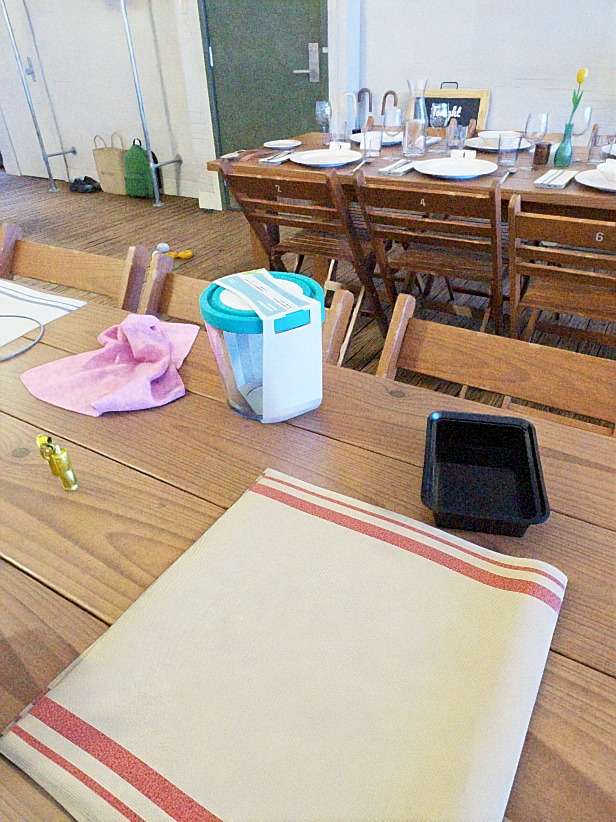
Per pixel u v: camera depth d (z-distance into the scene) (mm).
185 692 423
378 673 430
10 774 385
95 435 712
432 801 354
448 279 2705
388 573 508
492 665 425
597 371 796
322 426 711
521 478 597
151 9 4238
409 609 476
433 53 3349
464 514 521
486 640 446
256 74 3815
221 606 485
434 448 614
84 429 724
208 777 373
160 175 5002
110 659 446
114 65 4667
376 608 478
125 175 4952
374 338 2568
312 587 498
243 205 2083
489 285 1928
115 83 4754
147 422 732
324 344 935
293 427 712
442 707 406
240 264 3453
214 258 3562
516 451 640
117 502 608
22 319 1016
